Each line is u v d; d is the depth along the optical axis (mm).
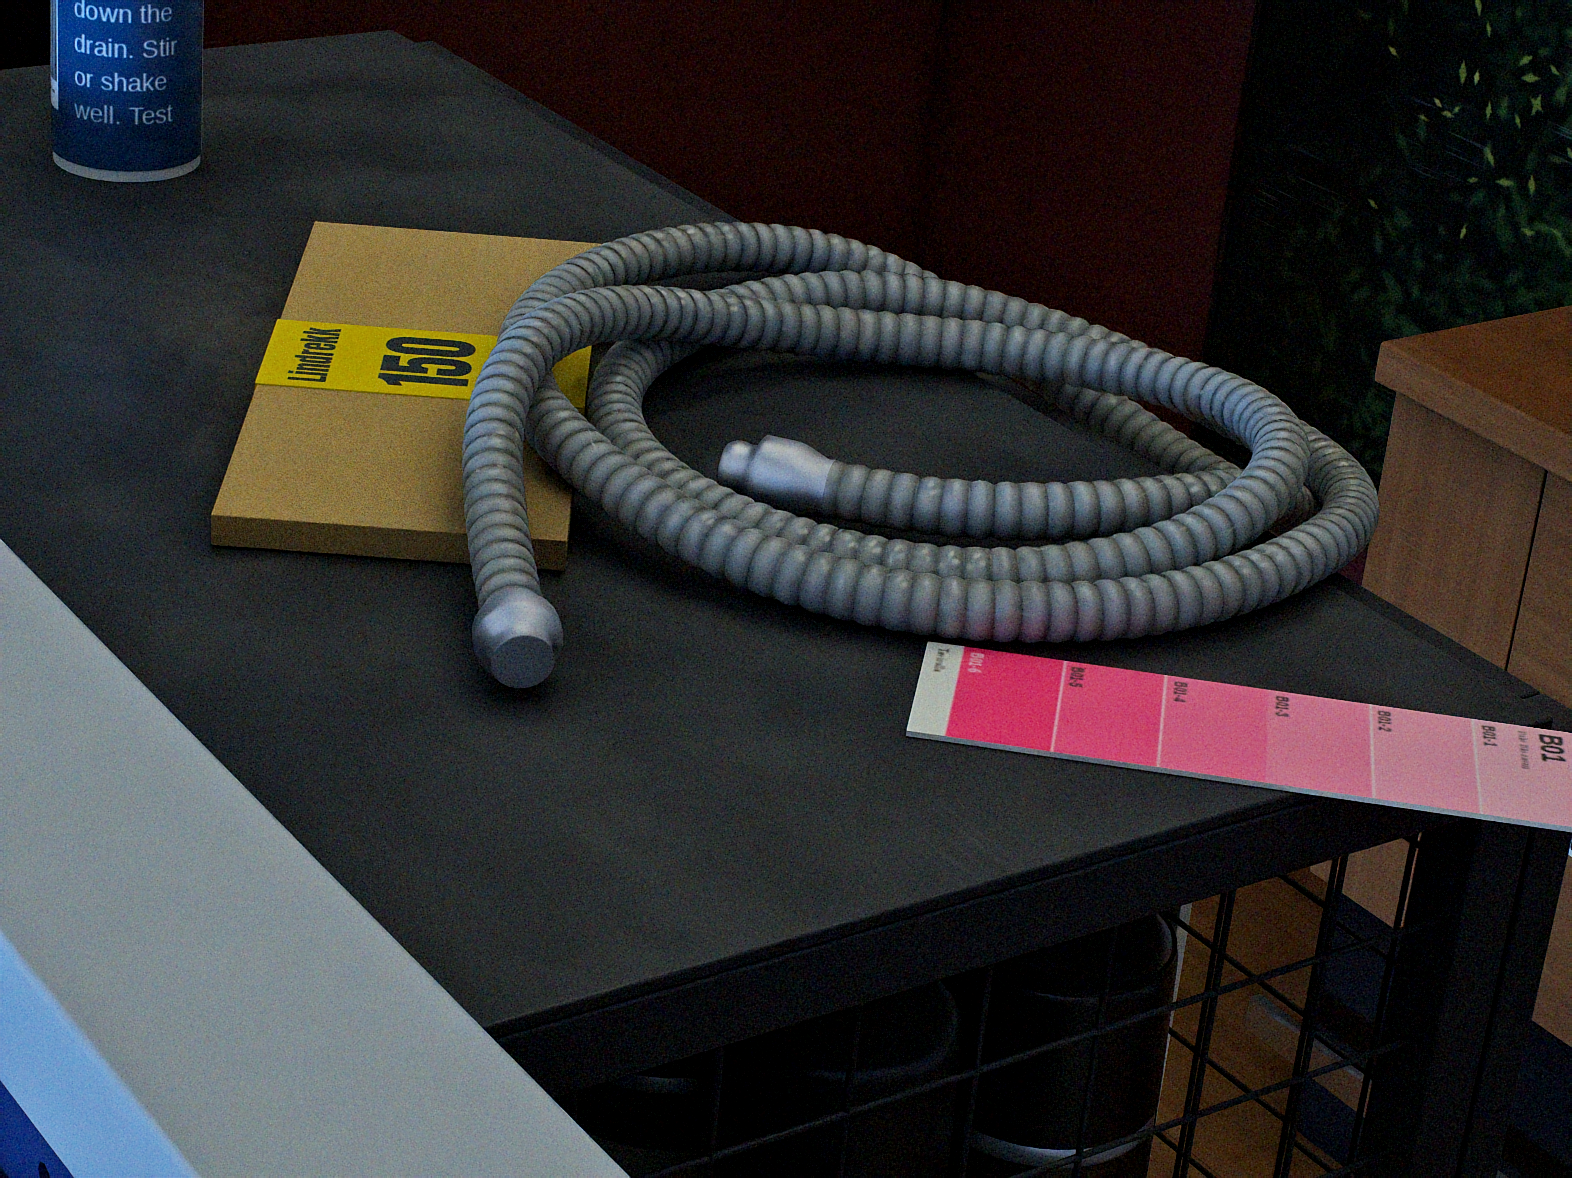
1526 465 2604
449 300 1009
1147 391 990
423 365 959
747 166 3908
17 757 682
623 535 891
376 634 825
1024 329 1011
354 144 1164
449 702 797
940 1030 830
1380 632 878
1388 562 2756
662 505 862
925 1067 821
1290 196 3504
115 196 1095
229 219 1085
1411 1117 885
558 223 1109
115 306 1007
